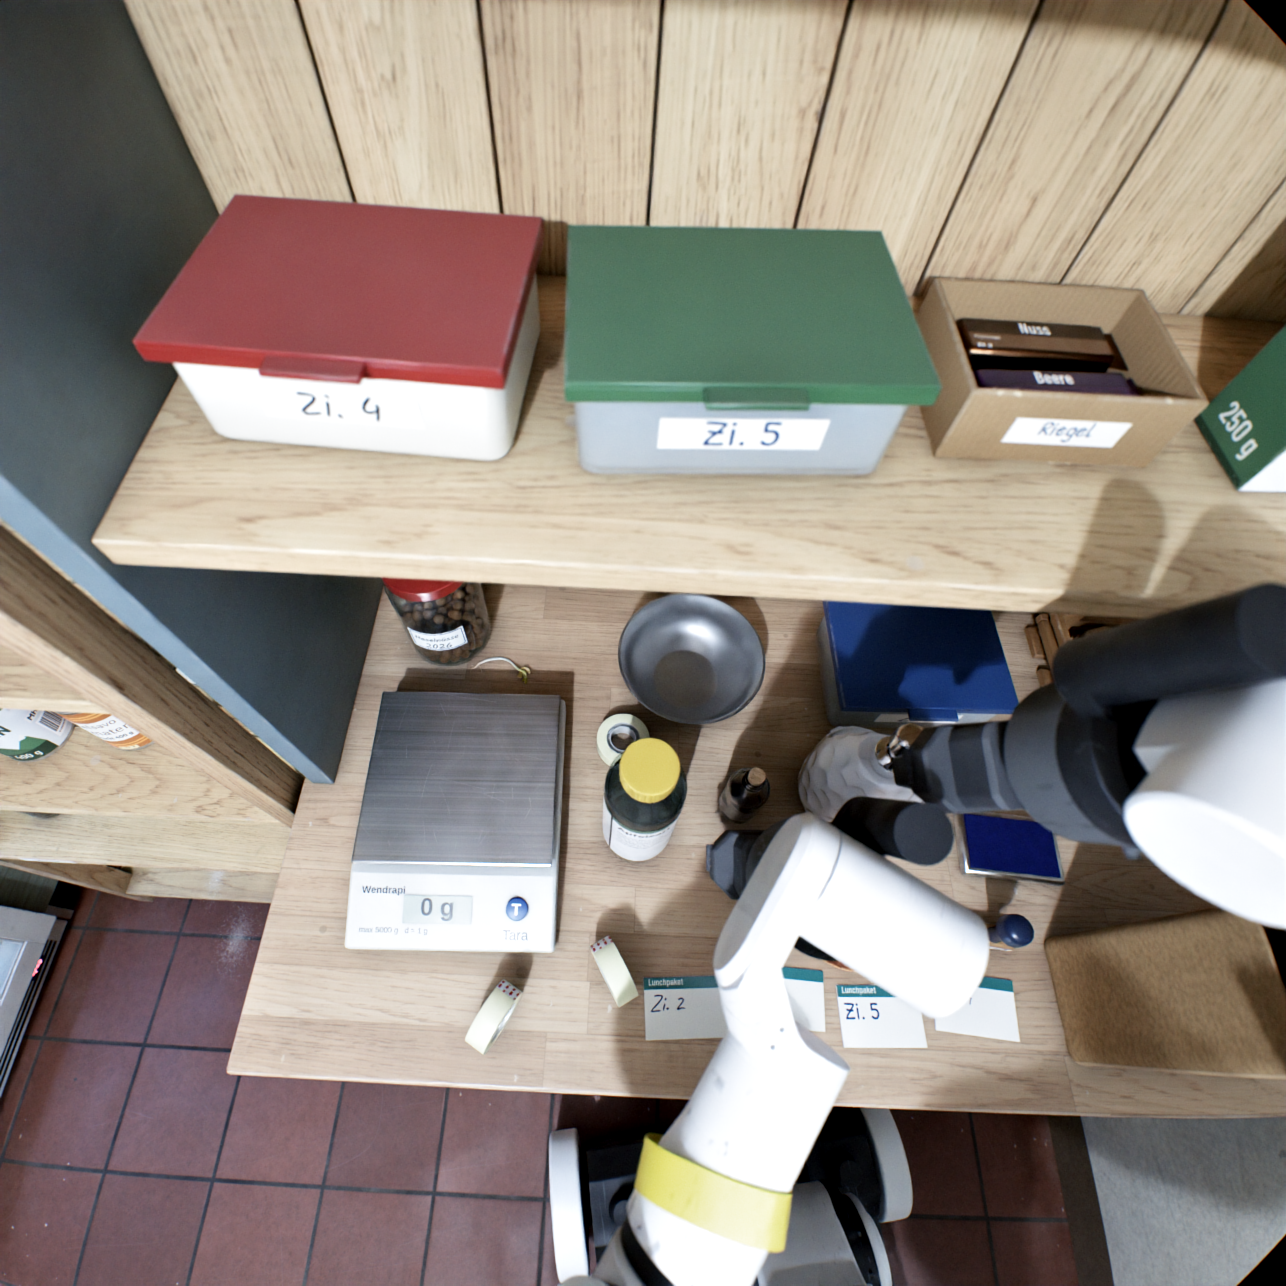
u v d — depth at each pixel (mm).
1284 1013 407
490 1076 578
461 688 755
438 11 351
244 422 375
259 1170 1216
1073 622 769
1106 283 462
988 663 709
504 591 819
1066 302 413
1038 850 671
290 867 657
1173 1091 585
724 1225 332
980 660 711
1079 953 591
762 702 757
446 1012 601
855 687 691
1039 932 647
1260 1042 421
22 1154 1212
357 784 699
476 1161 1232
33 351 314
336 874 655
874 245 384
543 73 373
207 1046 1307
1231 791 230
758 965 362
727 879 570
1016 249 445
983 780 393
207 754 540
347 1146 1237
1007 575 360
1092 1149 1163
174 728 496
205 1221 1177
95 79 337
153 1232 1167
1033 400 360
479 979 615
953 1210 1215
